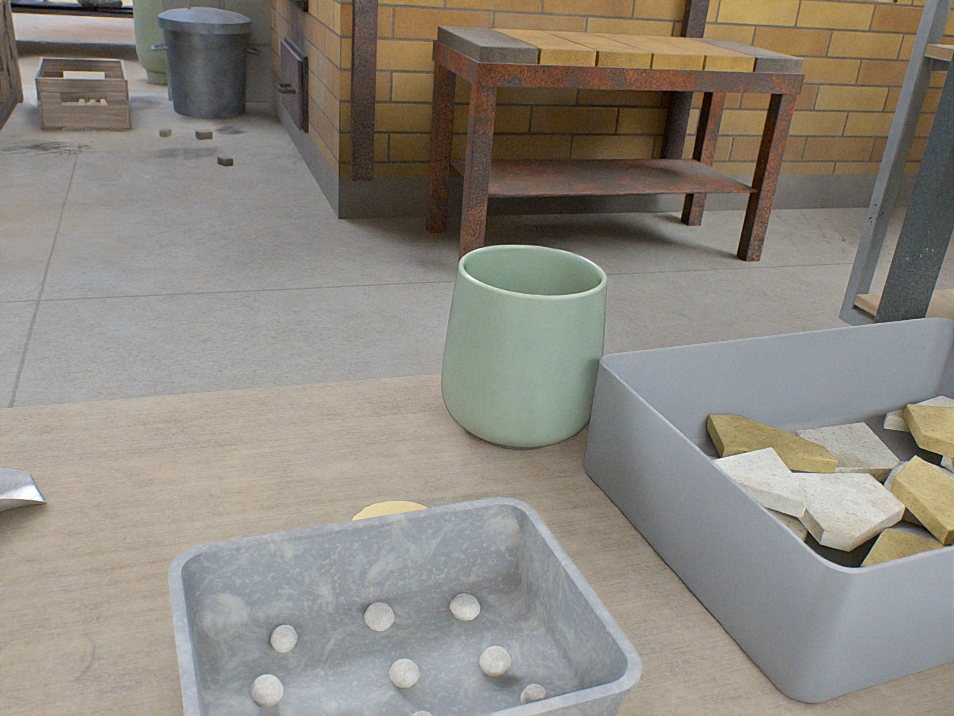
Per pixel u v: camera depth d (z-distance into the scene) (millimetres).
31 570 632
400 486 761
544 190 1855
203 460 773
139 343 1446
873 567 531
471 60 1692
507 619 620
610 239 2130
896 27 2354
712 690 581
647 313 1731
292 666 566
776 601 574
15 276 1652
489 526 650
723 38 2213
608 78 1753
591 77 1741
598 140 2228
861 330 876
